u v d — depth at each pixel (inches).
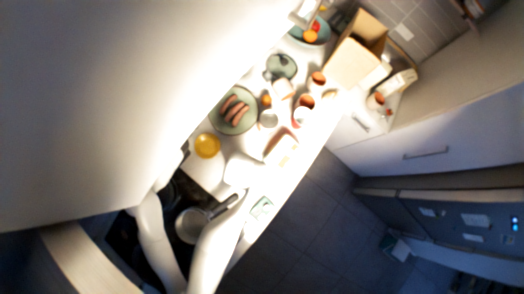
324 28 35.00
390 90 30.32
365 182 60.12
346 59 28.19
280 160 28.79
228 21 5.18
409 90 33.94
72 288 2.17
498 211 11.81
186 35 4.14
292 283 60.68
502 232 11.36
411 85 33.94
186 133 8.74
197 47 4.94
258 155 31.42
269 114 28.20
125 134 4.57
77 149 3.03
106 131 3.74
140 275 24.81
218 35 5.36
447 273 65.66
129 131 4.67
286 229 63.70
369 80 32.06
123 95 3.62
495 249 14.08
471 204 18.09
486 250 17.52
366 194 55.38
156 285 24.94
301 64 34.70
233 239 16.35
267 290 59.58
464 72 16.29
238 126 31.45
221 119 31.43
